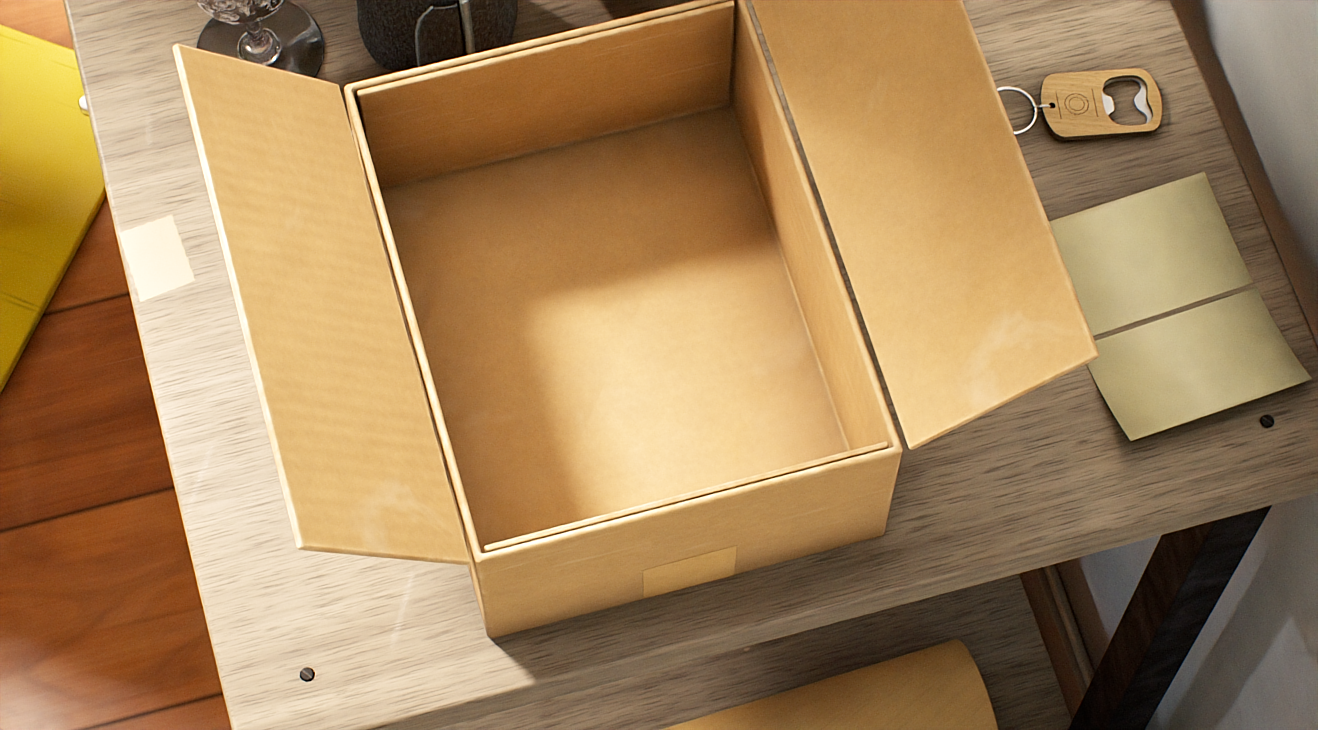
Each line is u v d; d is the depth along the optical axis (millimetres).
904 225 1362
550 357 1479
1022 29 1566
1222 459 1459
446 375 1475
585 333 1485
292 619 1423
